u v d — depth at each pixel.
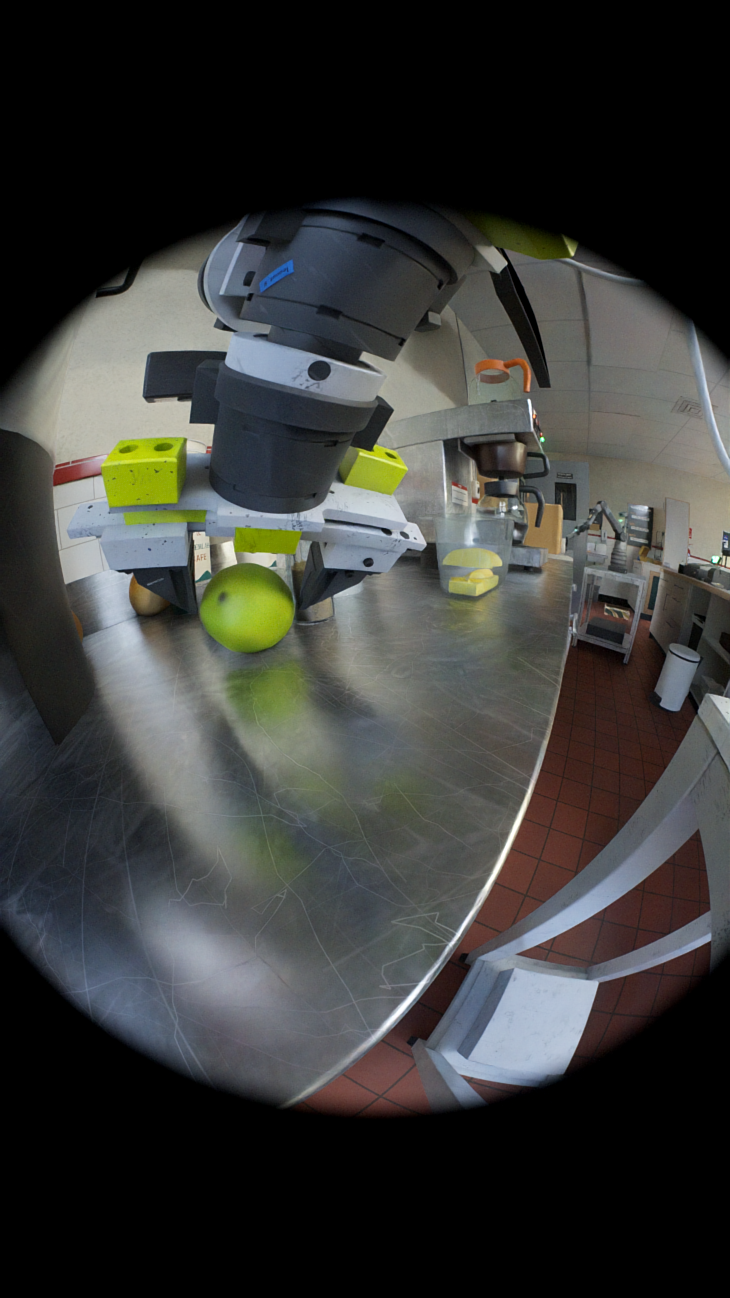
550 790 0.984
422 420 0.576
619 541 1.808
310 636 0.226
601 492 3.335
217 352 0.070
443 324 0.849
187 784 0.085
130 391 0.238
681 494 2.326
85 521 0.075
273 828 0.072
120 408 0.243
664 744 1.025
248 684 0.157
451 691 0.140
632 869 0.122
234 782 0.089
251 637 0.168
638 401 1.196
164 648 0.226
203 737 0.111
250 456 0.074
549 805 0.917
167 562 0.107
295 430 0.068
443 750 0.102
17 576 0.065
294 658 0.188
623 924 0.385
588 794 0.913
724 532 1.952
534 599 0.321
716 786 0.065
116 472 0.055
